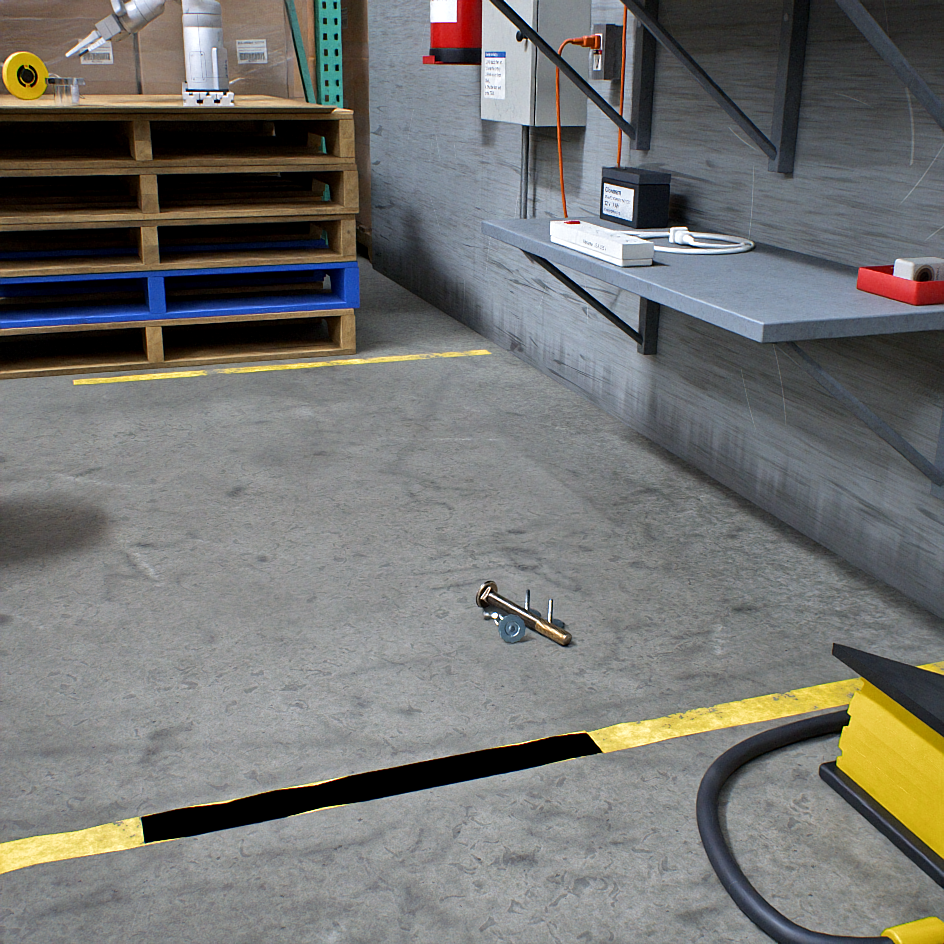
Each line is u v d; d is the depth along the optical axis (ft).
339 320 9.955
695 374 7.233
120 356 9.649
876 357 5.620
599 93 8.054
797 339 4.504
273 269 9.583
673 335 7.440
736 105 5.887
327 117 9.341
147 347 9.420
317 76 13.550
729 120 6.591
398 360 9.846
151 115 8.889
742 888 3.505
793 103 5.955
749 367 6.661
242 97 12.145
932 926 3.305
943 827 3.644
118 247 10.342
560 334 9.098
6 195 10.105
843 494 5.971
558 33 8.015
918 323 4.679
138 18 10.504
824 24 5.726
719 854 3.654
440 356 9.996
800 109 5.974
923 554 5.452
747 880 3.551
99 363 9.422
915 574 5.519
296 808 3.960
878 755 3.919
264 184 11.240
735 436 6.875
